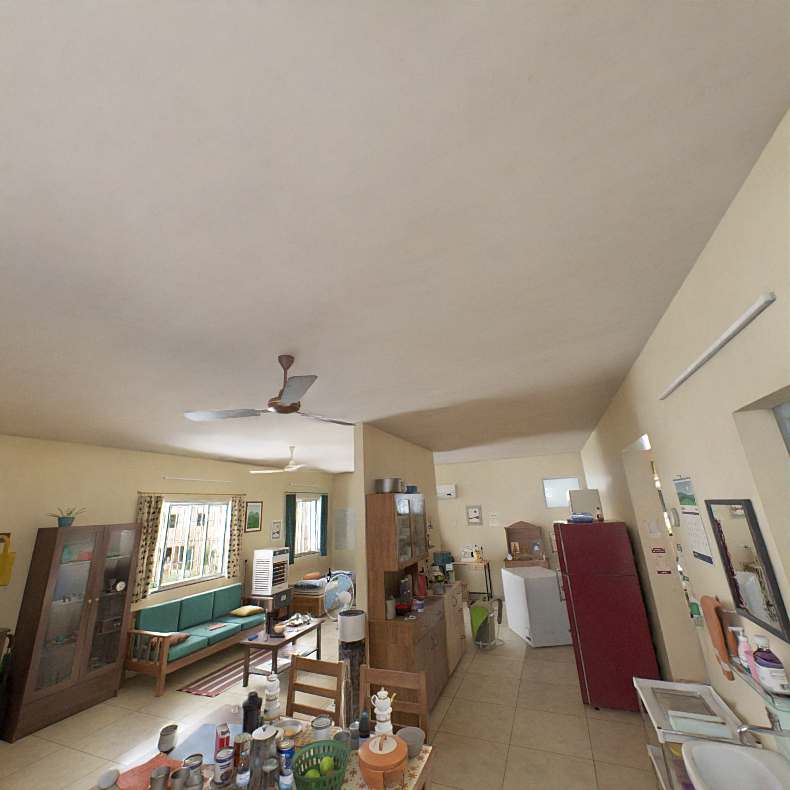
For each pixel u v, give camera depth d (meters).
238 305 1.650
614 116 0.909
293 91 0.822
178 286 1.495
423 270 1.466
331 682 4.105
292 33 0.723
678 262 1.491
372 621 3.387
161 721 3.476
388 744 1.603
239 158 0.971
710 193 1.156
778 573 1.284
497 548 7.460
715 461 1.615
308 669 2.472
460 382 2.828
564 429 4.904
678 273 1.565
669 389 1.938
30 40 0.715
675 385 1.859
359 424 3.975
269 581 5.943
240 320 1.778
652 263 1.490
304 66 0.777
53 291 1.489
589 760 2.691
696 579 2.091
